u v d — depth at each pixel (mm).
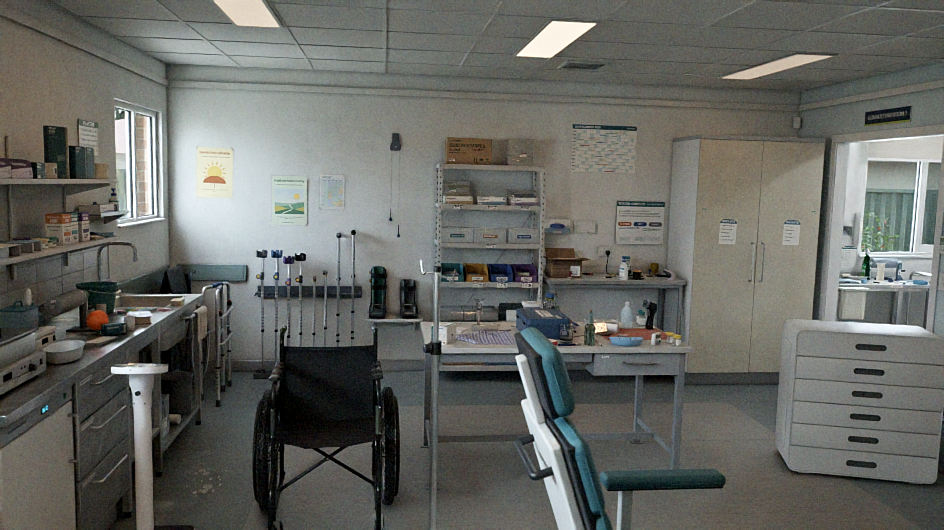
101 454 3249
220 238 6293
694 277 6204
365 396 3852
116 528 3530
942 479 4393
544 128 6521
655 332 4530
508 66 5779
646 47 4850
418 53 5295
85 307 3725
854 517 3850
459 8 3892
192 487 4015
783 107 6734
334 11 4033
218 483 4076
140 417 2991
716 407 5725
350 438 3498
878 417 4316
